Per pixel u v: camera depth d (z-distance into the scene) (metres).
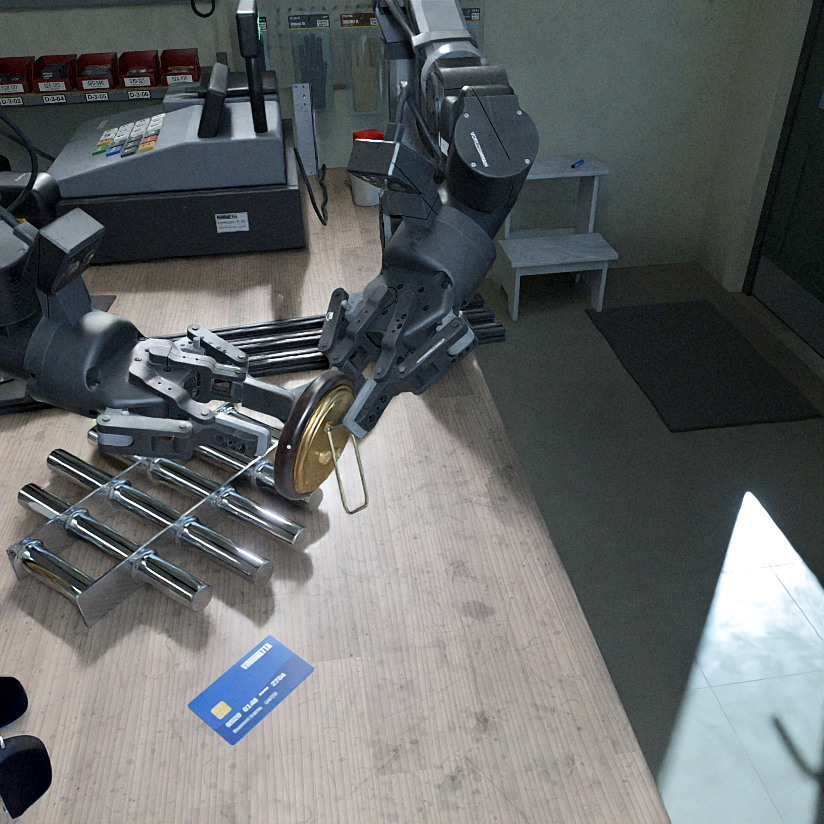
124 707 0.606
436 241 0.557
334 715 0.597
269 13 2.595
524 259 2.846
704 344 2.810
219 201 1.228
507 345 2.840
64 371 0.527
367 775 0.558
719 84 2.974
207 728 0.590
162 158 1.199
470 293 0.578
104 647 0.652
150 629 0.667
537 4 2.721
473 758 0.567
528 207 3.140
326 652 0.644
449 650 0.644
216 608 0.684
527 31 2.766
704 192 3.217
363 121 2.857
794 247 2.821
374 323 0.576
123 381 0.538
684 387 2.588
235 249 1.276
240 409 0.931
